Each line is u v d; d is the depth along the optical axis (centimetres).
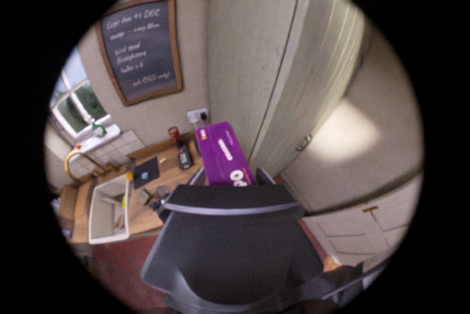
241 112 28.0
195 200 5.1
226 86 30.0
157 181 45.4
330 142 70.1
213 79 38.1
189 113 54.8
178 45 24.5
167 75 32.1
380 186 26.8
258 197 5.6
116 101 24.1
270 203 5.1
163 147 60.3
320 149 82.5
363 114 35.1
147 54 19.9
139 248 54.7
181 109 50.7
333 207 74.4
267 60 12.8
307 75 13.1
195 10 14.2
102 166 31.9
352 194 53.1
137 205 33.5
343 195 62.8
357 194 48.0
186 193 5.6
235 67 21.4
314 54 9.4
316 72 13.3
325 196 84.9
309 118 32.1
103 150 30.6
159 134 53.3
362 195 42.9
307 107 23.9
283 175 148.8
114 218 34.1
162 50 22.3
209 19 18.6
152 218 31.9
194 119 57.2
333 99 33.3
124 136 37.3
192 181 8.7
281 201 5.1
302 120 29.2
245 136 31.0
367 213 28.7
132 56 16.4
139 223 28.0
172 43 21.8
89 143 23.1
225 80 29.0
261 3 5.5
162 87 34.9
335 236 56.4
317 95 21.2
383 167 25.3
